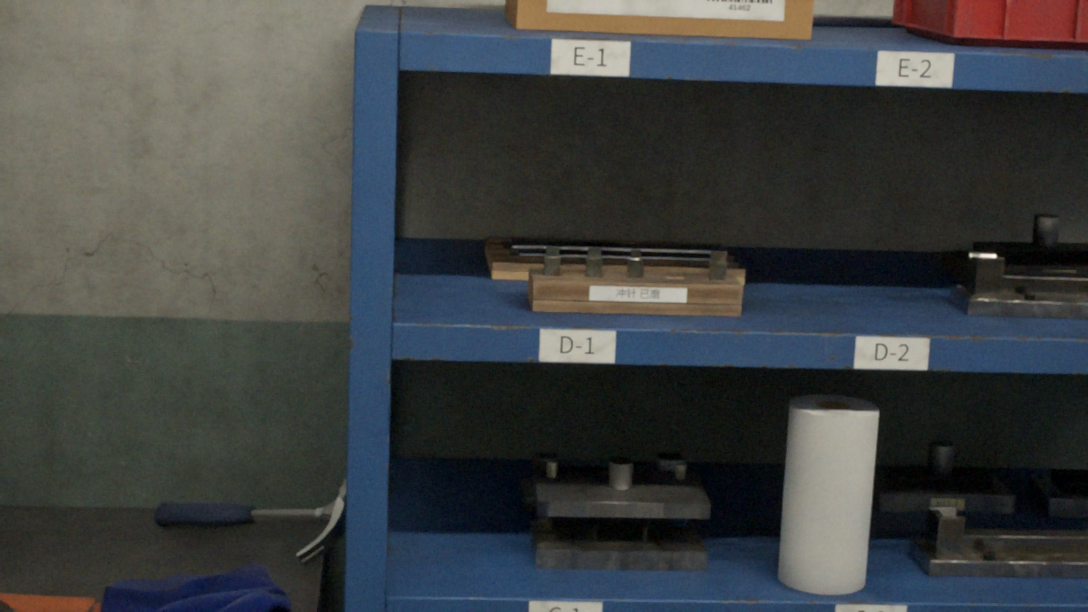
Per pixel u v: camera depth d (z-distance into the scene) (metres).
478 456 2.842
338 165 2.732
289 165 2.727
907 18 2.476
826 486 2.280
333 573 2.864
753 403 2.856
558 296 2.261
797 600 2.287
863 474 2.289
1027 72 2.165
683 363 2.208
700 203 2.784
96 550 2.594
